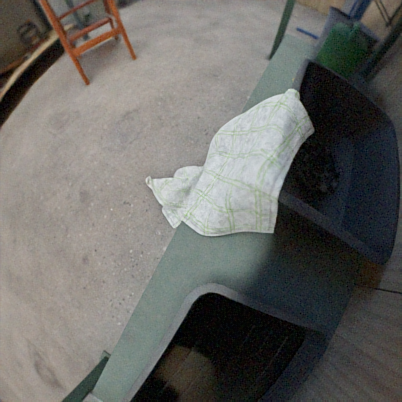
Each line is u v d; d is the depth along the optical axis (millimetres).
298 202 209
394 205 208
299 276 322
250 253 337
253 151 245
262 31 864
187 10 974
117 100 687
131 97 688
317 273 322
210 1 1056
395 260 236
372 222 250
